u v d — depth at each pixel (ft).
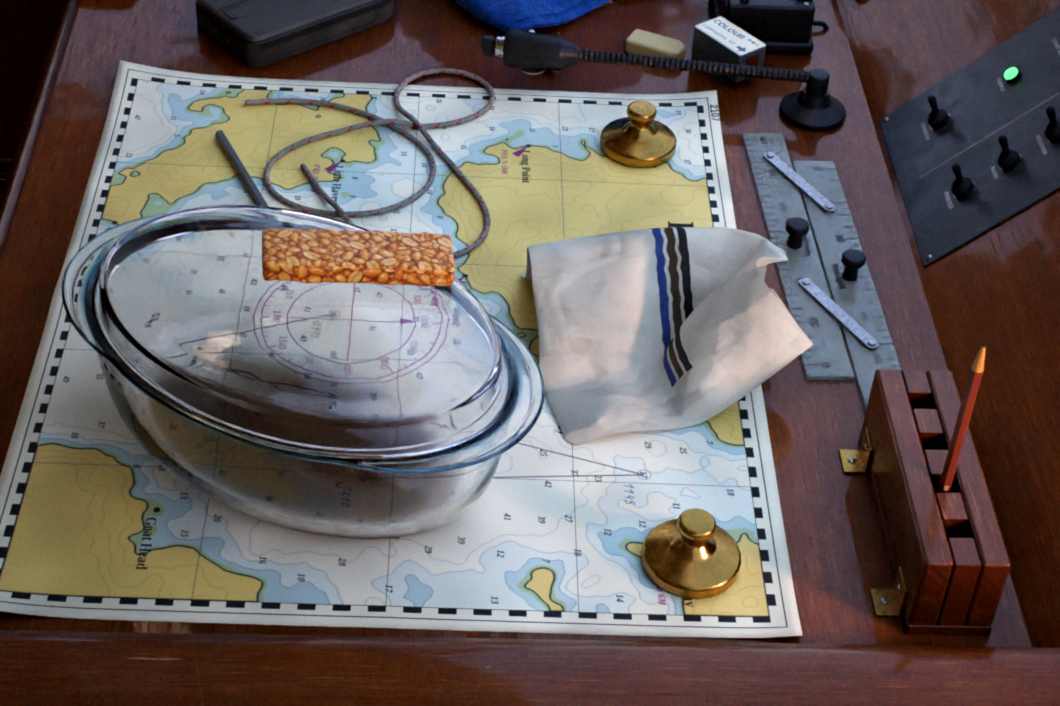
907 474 3.724
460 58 5.221
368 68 5.154
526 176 4.798
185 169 4.736
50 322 4.245
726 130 5.017
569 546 3.801
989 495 3.694
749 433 4.094
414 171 4.785
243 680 3.364
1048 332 4.165
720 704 3.390
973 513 3.649
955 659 3.498
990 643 3.666
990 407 4.139
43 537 3.737
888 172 4.906
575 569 3.753
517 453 4.003
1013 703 3.427
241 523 3.798
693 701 3.390
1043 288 4.261
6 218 4.546
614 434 4.067
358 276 3.739
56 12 7.870
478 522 3.839
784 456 4.045
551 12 5.357
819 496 3.956
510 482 3.934
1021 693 3.444
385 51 5.227
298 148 4.836
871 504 3.946
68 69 5.063
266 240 3.766
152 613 3.601
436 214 4.648
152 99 4.966
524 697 3.374
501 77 5.157
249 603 3.635
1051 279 4.262
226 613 3.612
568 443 4.036
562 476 3.957
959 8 5.154
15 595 3.607
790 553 3.822
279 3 5.229
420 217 4.634
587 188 4.772
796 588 3.749
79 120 4.879
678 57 5.241
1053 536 3.800
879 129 5.050
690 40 5.368
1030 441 4.000
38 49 7.983
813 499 3.948
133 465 3.909
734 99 5.139
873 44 5.320
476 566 3.744
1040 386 4.080
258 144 4.840
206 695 3.338
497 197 4.720
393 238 3.822
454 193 4.722
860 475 4.013
